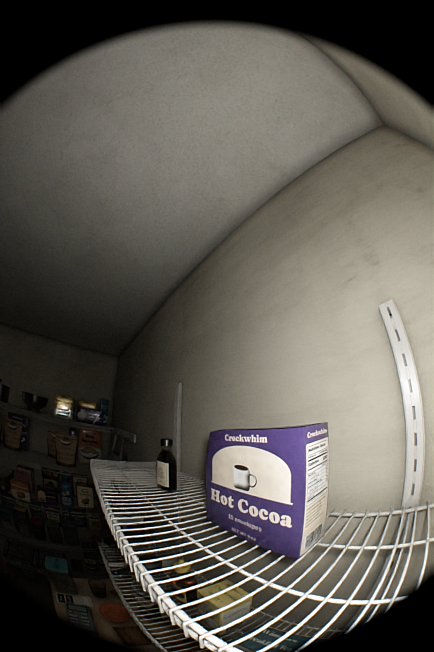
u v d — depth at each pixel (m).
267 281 0.405
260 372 0.362
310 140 0.274
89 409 1.205
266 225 0.451
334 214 0.286
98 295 0.875
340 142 0.251
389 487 0.126
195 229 0.579
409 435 0.129
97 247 0.604
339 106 0.149
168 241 0.620
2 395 0.796
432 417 0.116
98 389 1.506
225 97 0.195
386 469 0.142
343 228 0.269
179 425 0.539
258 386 0.357
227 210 0.513
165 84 0.148
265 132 0.279
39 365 1.217
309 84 0.116
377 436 0.170
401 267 0.180
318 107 0.175
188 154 0.345
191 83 0.154
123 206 0.471
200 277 0.683
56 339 1.361
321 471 0.133
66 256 0.612
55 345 1.361
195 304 0.657
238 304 0.468
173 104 0.207
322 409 0.246
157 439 0.651
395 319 0.177
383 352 0.193
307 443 0.132
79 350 1.498
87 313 1.022
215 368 0.479
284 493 0.126
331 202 0.293
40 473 0.897
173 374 0.660
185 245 0.641
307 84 0.118
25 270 0.618
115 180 0.384
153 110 0.215
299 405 0.279
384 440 0.160
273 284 0.389
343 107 0.146
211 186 0.438
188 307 0.696
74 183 0.352
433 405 0.119
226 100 0.203
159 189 0.436
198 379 0.527
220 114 0.241
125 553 0.098
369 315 0.219
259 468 0.156
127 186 0.410
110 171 0.353
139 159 0.340
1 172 0.173
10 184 0.238
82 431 1.227
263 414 0.330
